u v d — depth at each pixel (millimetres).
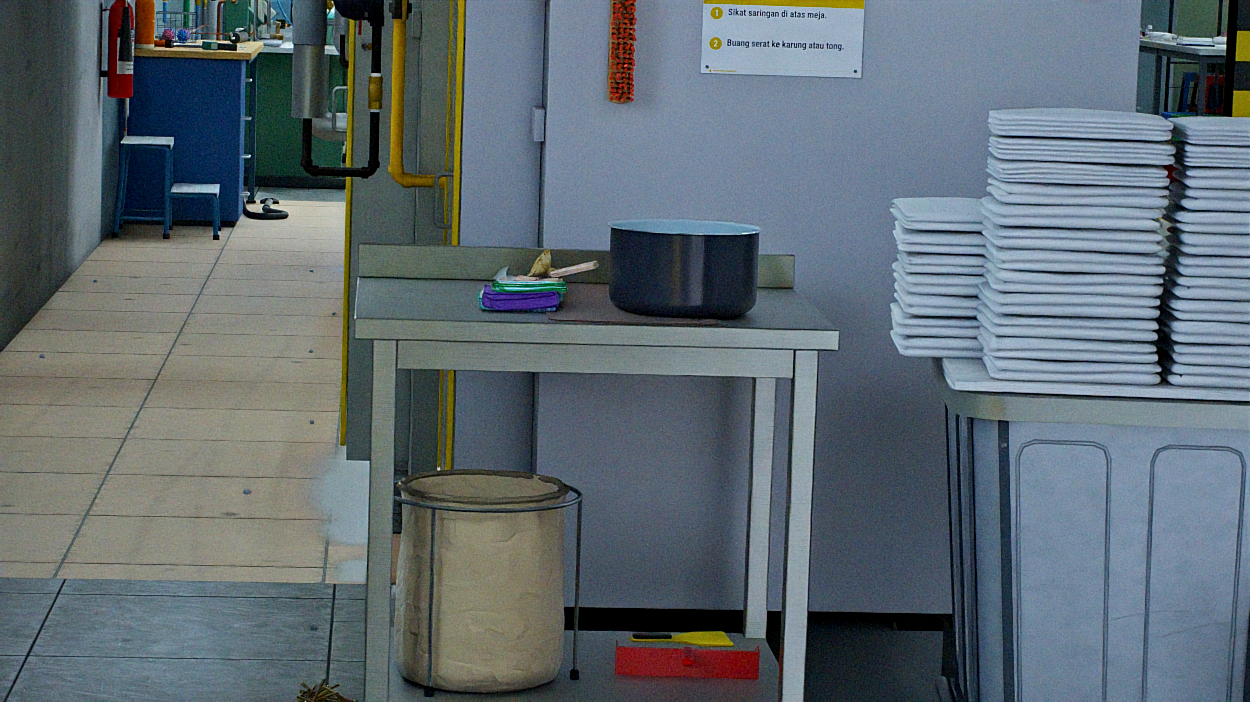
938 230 5078
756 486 5709
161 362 10665
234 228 15439
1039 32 5922
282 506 8102
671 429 5968
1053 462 4854
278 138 17935
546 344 5122
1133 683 4921
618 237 5211
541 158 6050
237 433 9236
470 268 5661
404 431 7602
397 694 5228
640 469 5974
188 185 15125
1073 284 4826
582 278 5679
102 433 9153
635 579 6000
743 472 5989
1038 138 4799
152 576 7180
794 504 5176
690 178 5909
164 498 8156
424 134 7089
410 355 5108
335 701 6023
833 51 5894
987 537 4894
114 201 15220
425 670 5248
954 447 5306
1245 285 4795
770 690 5345
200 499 8159
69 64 12886
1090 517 4869
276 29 18679
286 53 17877
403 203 7531
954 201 5187
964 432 5052
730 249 5170
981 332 4957
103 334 11334
